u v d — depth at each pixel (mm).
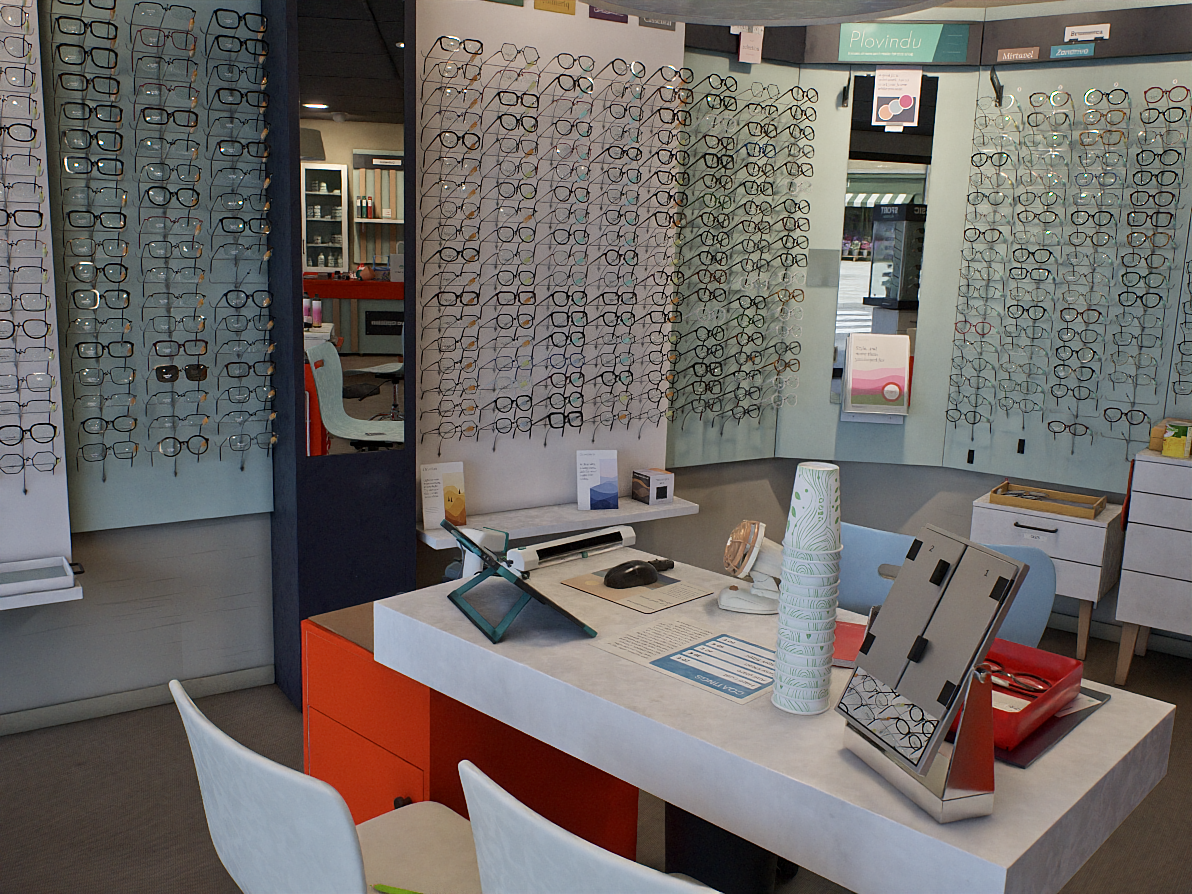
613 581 1944
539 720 1585
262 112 2902
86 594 2980
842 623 1775
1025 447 3959
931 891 1173
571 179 3457
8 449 2723
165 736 2946
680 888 1009
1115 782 1358
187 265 2928
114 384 2881
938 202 3976
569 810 2102
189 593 3133
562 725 1551
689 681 1552
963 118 3912
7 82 2582
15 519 2760
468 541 1737
